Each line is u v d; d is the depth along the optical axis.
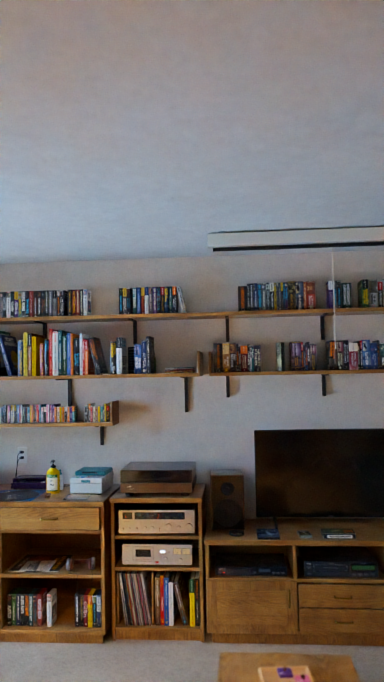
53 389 4.031
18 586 3.708
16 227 3.124
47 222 3.034
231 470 3.744
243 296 3.779
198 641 3.416
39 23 1.326
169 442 3.944
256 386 3.914
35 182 2.407
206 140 2.007
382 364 3.678
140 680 2.994
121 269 4.035
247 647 3.330
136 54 1.461
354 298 3.890
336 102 1.743
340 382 3.869
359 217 3.053
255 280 3.953
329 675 2.214
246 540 3.363
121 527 3.488
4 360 3.752
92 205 2.747
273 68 1.541
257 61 1.505
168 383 3.966
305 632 3.327
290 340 3.911
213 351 3.783
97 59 1.481
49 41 1.398
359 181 2.473
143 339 3.996
